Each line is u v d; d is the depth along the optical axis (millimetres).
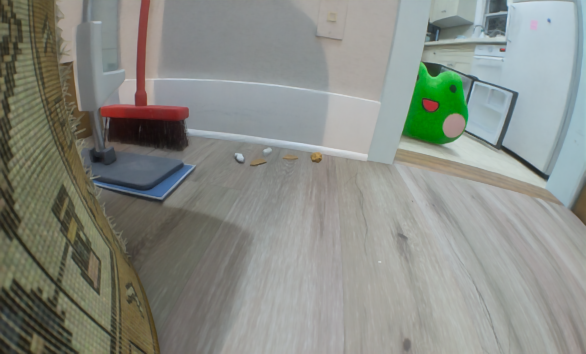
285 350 193
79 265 97
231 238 318
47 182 85
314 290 259
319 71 552
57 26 110
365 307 242
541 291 241
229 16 500
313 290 259
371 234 358
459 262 312
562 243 364
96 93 327
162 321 197
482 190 577
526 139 1009
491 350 177
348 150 627
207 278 254
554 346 144
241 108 603
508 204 521
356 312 236
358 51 513
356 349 197
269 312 228
